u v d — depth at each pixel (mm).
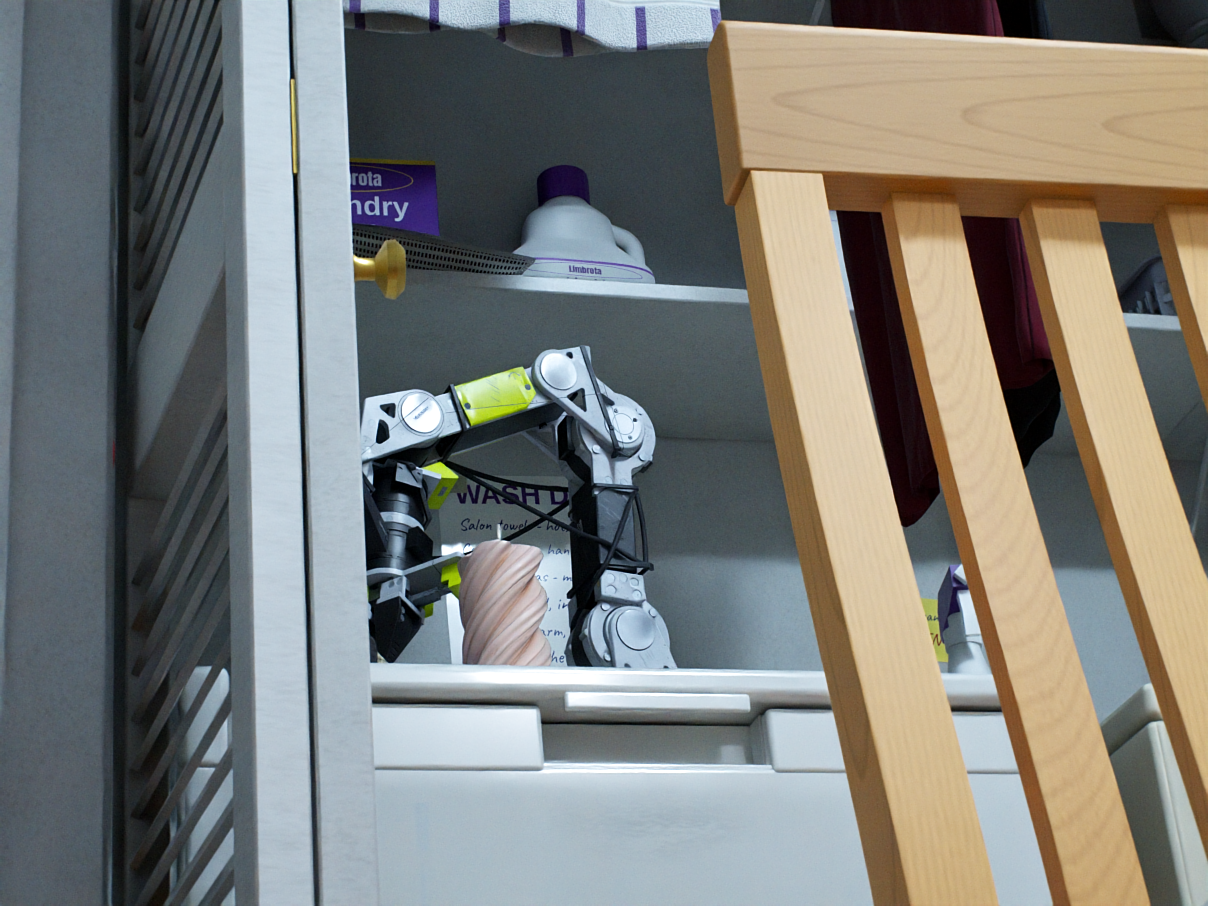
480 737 1682
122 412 1581
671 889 1669
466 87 2936
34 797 1382
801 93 1305
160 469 1503
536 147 2922
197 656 1309
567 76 2983
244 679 1160
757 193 1268
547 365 2166
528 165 2906
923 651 1103
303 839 1118
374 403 2072
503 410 2134
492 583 1856
